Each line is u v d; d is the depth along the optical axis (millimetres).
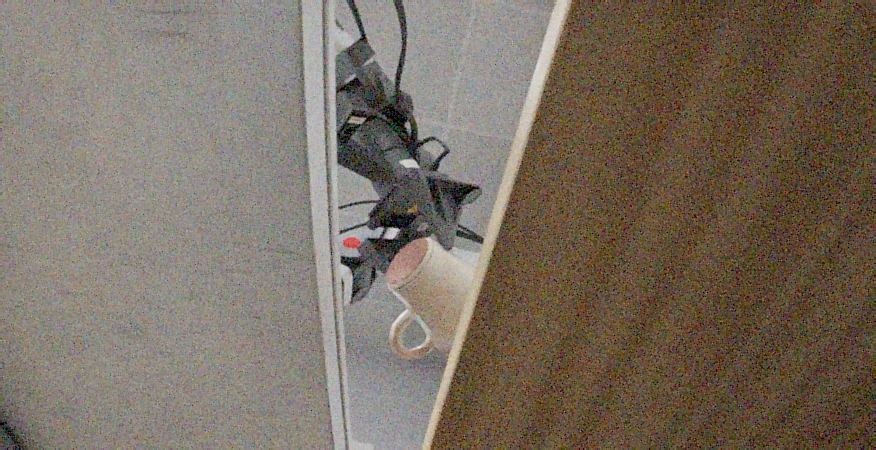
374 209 584
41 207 300
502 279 306
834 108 239
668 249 294
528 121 253
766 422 406
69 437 470
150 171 287
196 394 418
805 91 234
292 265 283
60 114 262
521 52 2366
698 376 365
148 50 243
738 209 277
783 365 361
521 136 264
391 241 617
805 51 221
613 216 280
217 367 396
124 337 375
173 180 291
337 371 387
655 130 248
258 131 233
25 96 253
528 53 2369
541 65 245
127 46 241
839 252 296
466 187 608
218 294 348
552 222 282
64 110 260
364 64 635
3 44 235
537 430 403
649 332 336
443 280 514
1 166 280
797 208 276
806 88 233
